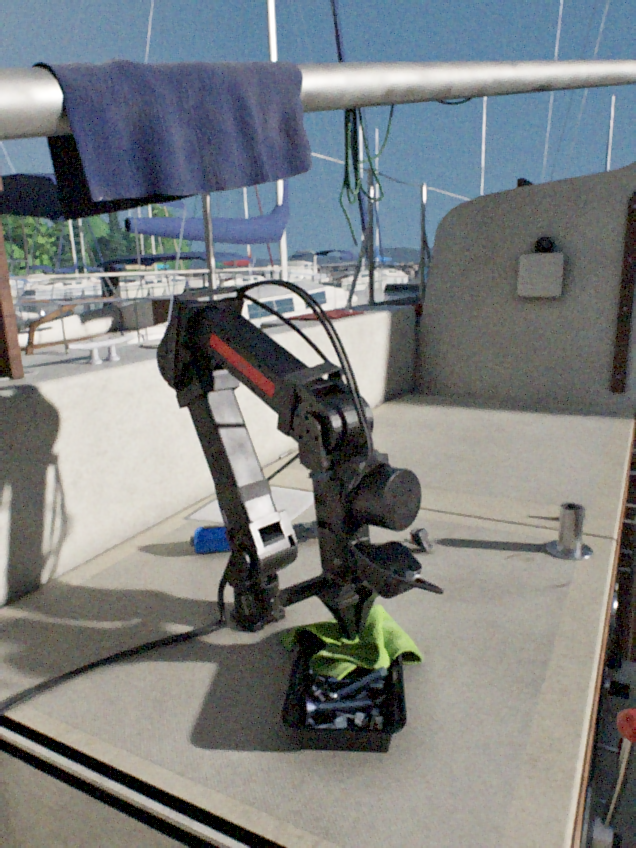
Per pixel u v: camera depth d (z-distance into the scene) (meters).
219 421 0.774
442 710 0.643
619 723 0.705
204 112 1.112
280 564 0.773
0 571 0.872
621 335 2.014
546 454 1.475
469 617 0.810
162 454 1.148
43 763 0.606
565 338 2.107
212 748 0.603
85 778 0.577
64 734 0.628
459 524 1.099
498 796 0.537
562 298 2.109
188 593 0.895
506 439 1.610
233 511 0.773
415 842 0.497
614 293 2.034
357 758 0.584
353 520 0.629
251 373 0.693
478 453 1.501
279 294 8.858
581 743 0.594
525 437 1.622
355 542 0.647
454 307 2.282
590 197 2.060
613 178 2.027
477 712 0.639
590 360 2.073
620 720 0.705
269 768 0.576
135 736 0.622
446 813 0.522
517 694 0.663
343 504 0.607
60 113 0.943
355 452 0.653
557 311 2.117
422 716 0.636
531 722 0.622
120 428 1.049
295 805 0.535
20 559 0.899
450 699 0.659
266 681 0.698
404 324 2.210
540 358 2.146
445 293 2.297
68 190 1.062
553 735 0.604
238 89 1.160
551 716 0.630
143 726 0.635
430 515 1.143
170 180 1.062
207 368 0.792
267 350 0.695
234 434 0.782
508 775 0.559
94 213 1.101
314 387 0.644
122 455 1.059
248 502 0.765
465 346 2.267
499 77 1.844
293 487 1.315
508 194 2.183
